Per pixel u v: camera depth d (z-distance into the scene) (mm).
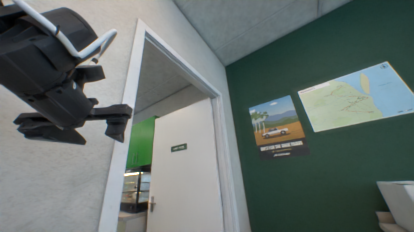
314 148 1174
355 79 1148
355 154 1028
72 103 196
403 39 1055
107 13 657
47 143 386
